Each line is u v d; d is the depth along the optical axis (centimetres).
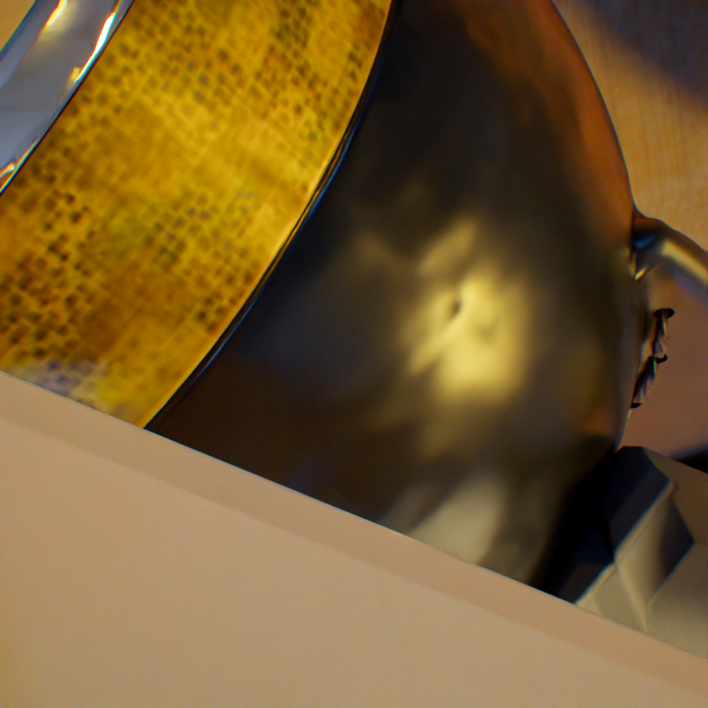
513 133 9.8
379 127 9.0
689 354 12.8
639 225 11.6
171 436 8.7
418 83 9.3
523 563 10.9
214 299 8.5
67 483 5.1
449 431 9.5
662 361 13.0
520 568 10.9
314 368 8.9
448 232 9.3
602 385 10.9
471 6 9.9
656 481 11.3
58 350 8.1
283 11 8.5
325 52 8.7
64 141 7.7
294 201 8.6
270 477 9.0
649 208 20.7
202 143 8.2
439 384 9.4
